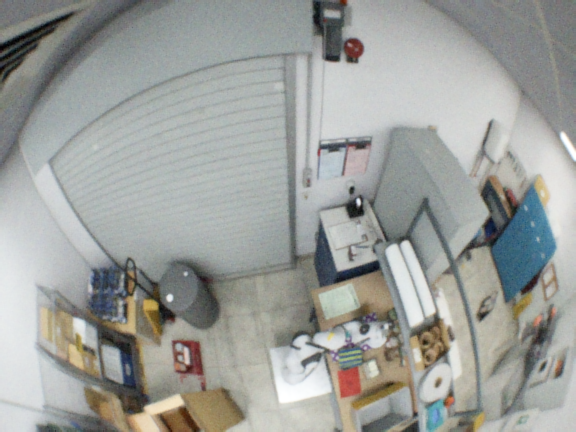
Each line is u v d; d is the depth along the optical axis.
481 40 0.780
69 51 0.348
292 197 1.949
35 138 0.473
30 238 0.783
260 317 2.544
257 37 0.794
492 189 2.566
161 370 2.011
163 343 2.250
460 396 1.386
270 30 0.778
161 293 1.940
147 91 1.008
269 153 1.594
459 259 2.562
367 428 0.982
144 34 0.585
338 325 1.207
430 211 1.126
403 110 1.601
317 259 2.591
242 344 2.341
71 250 1.776
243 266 2.653
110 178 1.340
